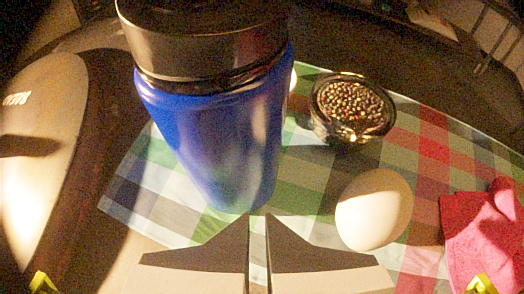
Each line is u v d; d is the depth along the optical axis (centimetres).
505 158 28.0
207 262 7.8
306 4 210.2
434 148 27.5
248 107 9.4
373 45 182.6
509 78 201.5
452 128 29.5
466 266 19.8
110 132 26.4
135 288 5.9
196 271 7.1
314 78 31.3
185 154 12.2
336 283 6.9
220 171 13.5
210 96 8.5
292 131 27.1
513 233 16.9
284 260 8.2
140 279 6.3
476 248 19.3
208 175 14.0
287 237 10.2
